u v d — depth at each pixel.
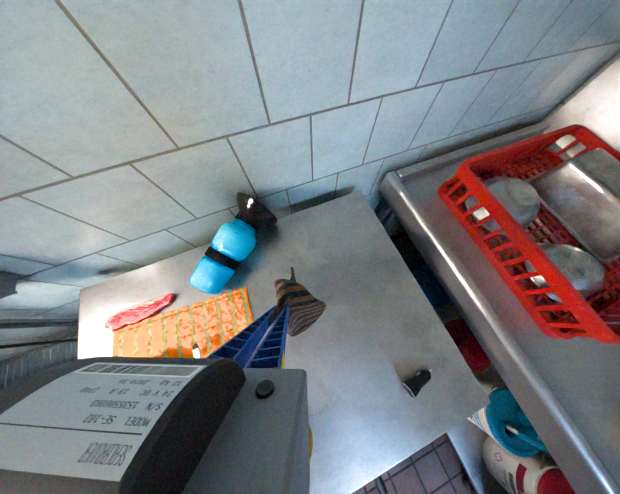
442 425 0.308
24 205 0.241
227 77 0.213
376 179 0.553
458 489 0.924
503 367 0.387
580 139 0.506
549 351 0.382
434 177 0.545
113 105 0.195
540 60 0.384
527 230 0.487
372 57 0.255
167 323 0.351
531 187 0.439
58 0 0.133
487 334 0.395
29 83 0.160
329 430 0.302
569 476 0.335
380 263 0.410
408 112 0.370
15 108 0.168
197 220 0.401
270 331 0.131
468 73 0.343
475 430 0.902
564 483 0.644
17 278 0.339
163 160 0.265
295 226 0.438
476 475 0.841
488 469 0.840
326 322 0.363
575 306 0.329
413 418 0.311
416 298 0.384
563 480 0.647
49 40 0.146
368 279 0.396
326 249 0.419
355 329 0.359
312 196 0.497
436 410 0.315
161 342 0.339
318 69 0.243
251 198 0.340
